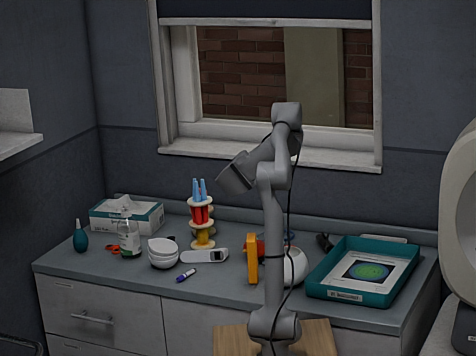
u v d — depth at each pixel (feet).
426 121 7.746
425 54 7.508
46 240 8.841
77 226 8.459
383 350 6.884
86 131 9.305
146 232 8.840
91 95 9.314
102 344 8.359
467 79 7.415
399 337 6.768
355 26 7.772
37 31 8.290
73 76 8.957
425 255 7.942
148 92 9.025
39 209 8.673
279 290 6.090
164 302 7.766
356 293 7.046
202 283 7.706
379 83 7.866
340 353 7.091
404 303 7.073
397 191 8.148
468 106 7.505
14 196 8.270
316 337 6.627
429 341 7.179
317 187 8.534
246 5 8.223
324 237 8.220
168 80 9.267
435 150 7.812
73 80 8.966
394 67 7.691
